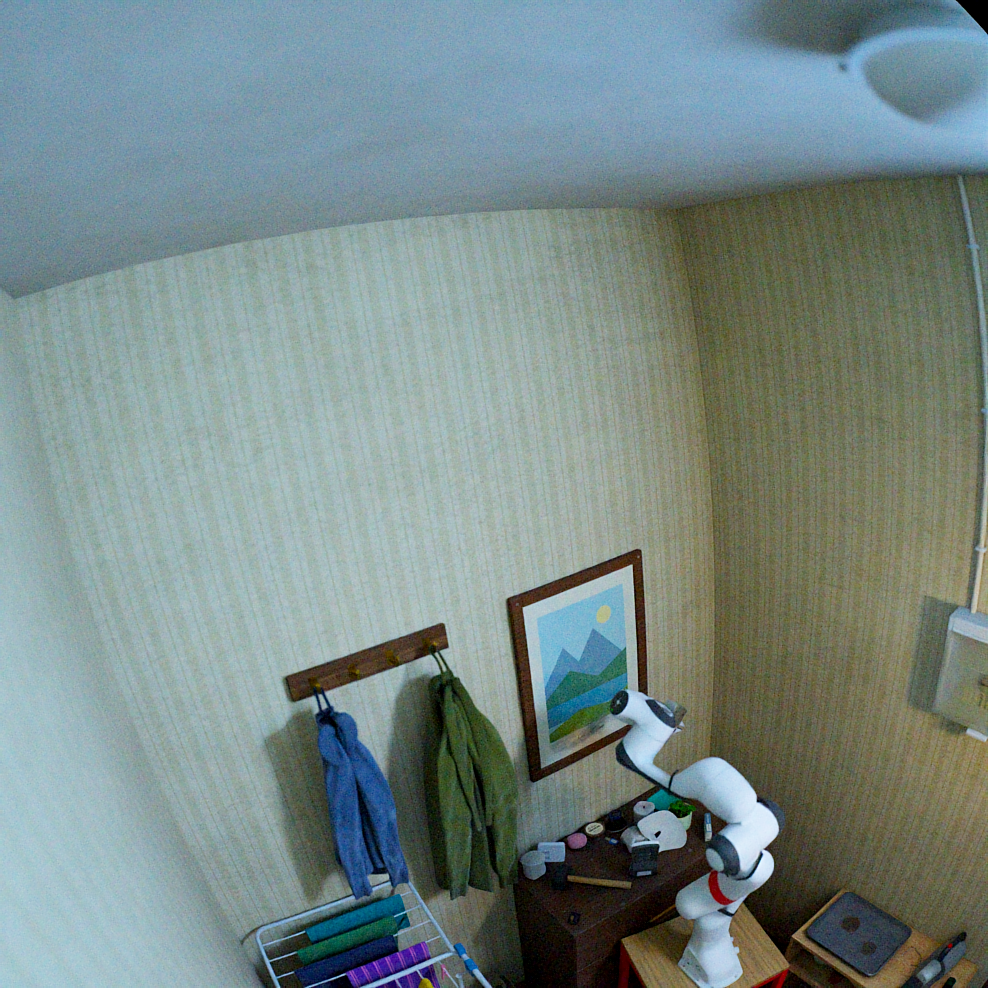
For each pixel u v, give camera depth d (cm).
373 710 172.6
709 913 147.9
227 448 145.0
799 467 170.4
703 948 155.2
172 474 141.1
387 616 168.8
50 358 124.9
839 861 177.1
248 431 146.2
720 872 130.9
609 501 190.1
